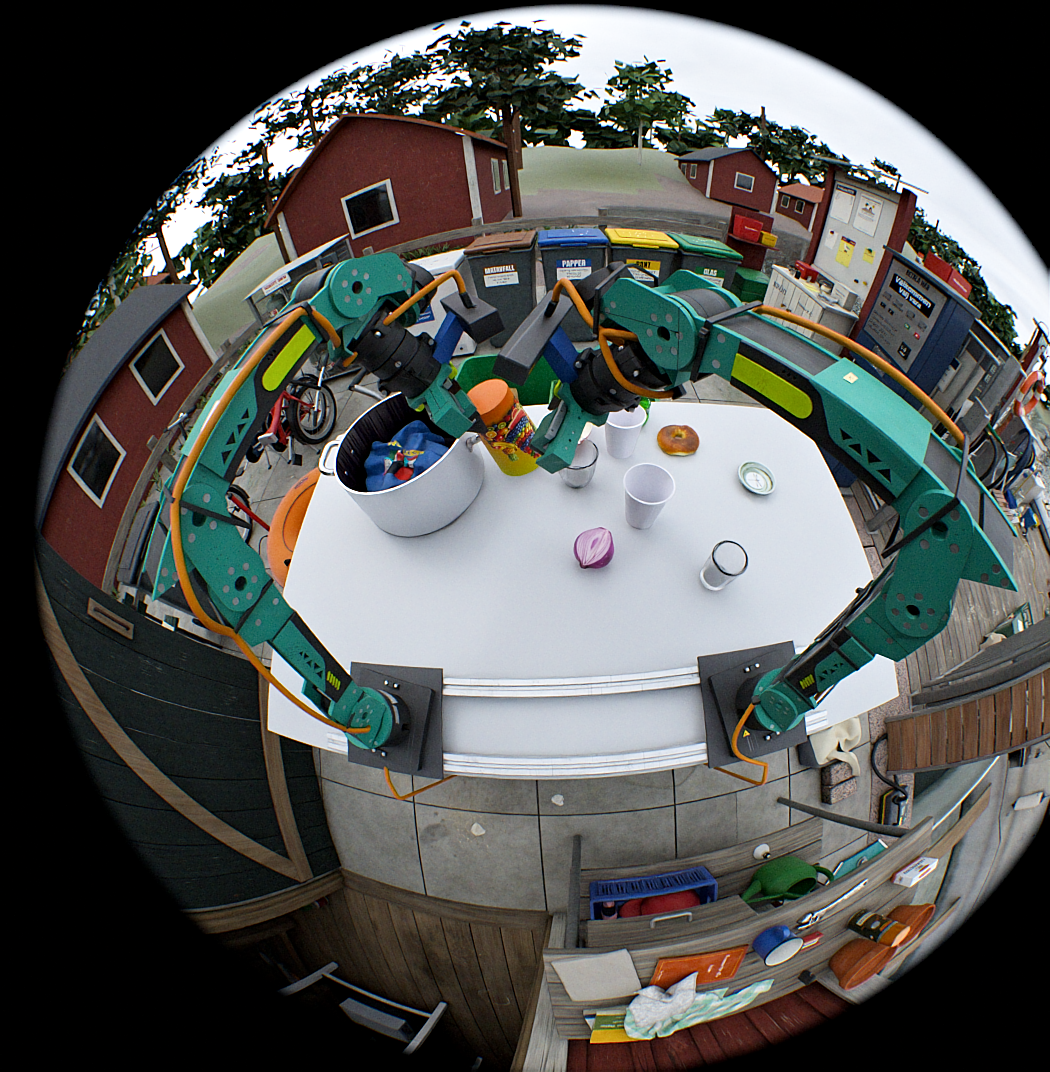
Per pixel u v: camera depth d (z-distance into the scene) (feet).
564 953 0.943
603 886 2.291
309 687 0.991
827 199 2.985
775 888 1.767
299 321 0.486
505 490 2.300
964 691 2.510
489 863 3.131
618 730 1.600
